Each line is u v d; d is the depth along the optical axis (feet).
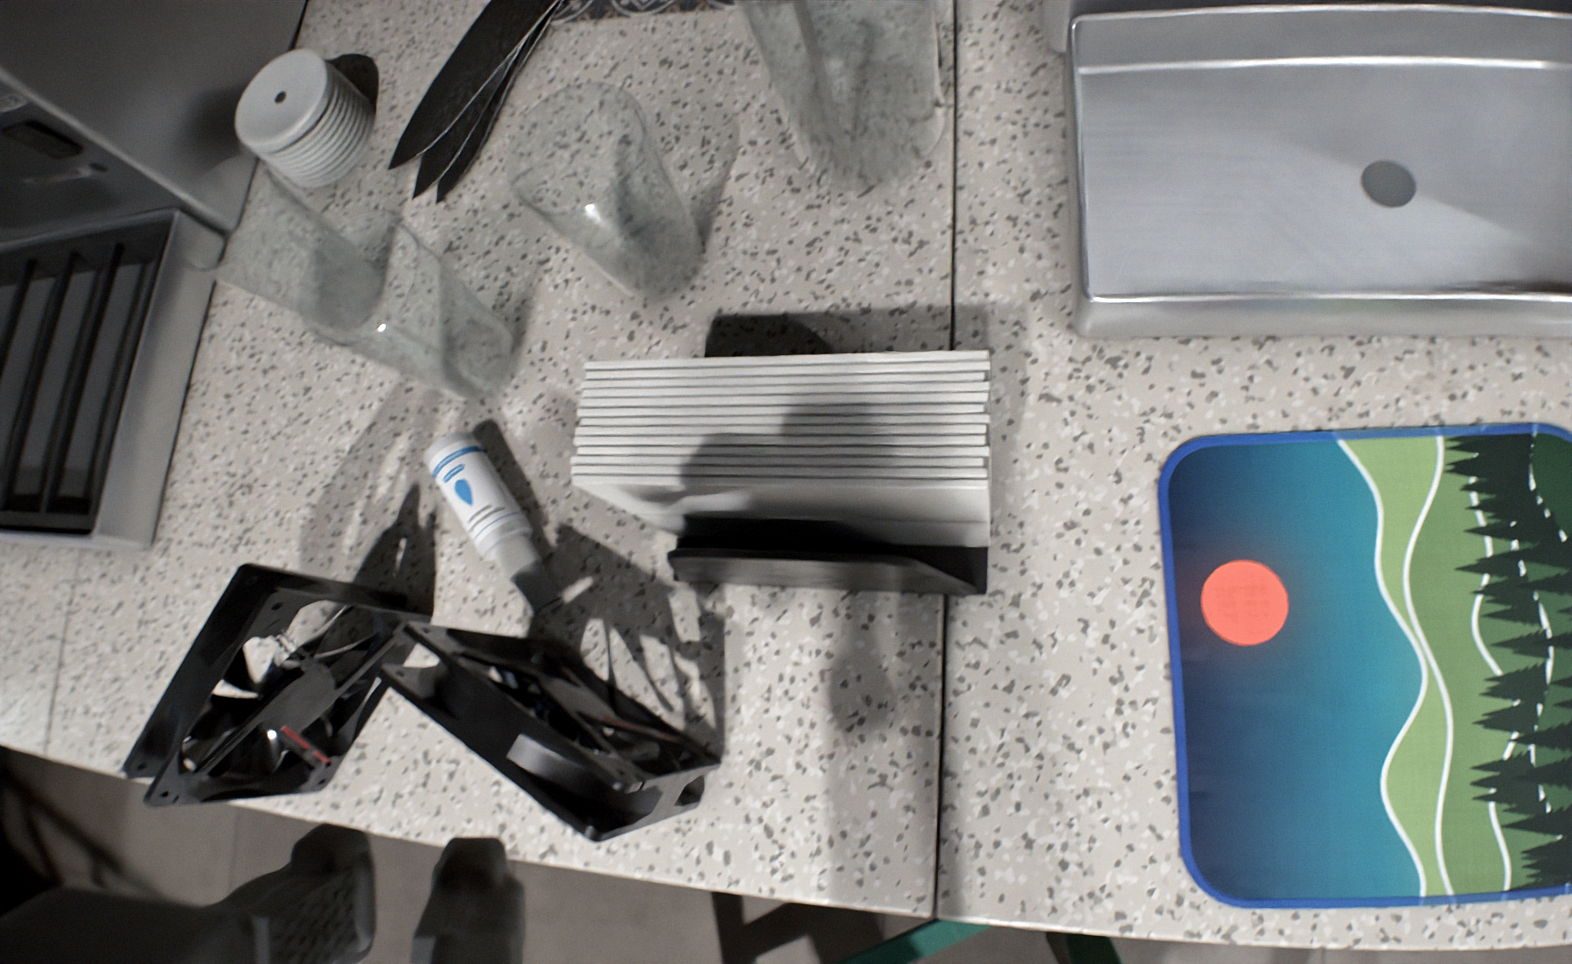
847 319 1.510
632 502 1.193
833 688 1.358
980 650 1.317
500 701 1.068
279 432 1.774
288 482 1.734
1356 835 1.117
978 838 1.251
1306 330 1.275
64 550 1.869
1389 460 1.225
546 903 4.348
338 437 1.728
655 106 1.734
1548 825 1.047
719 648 1.420
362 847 0.675
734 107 1.684
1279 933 1.117
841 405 1.034
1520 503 1.160
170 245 1.808
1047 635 1.298
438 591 1.580
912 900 1.252
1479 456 1.191
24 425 1.835
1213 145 1.397
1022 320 1.430
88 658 1.770
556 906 4.331
